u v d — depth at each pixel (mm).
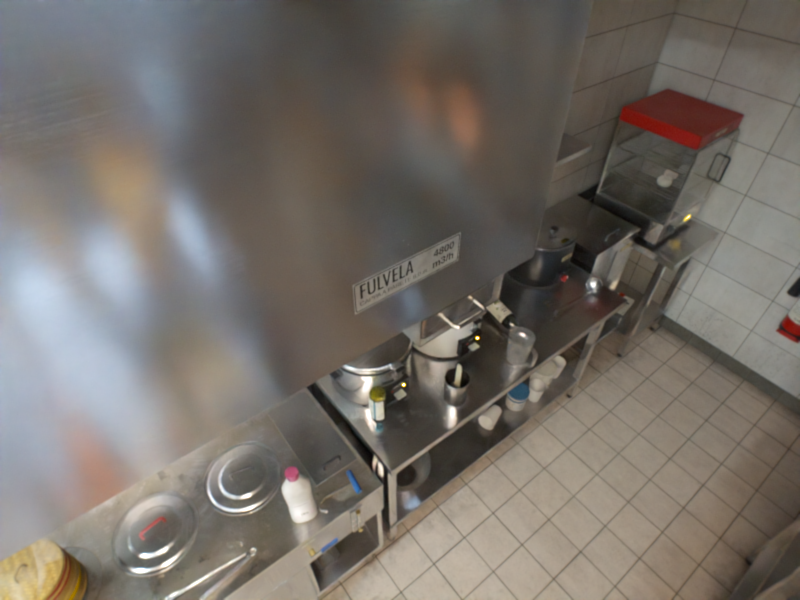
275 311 485
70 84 281
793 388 2903
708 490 2607
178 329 425
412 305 630
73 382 389
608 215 2758
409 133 464
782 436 2837
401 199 508
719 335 3145
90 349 383
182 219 371
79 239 332
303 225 447
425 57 427
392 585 2284
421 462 2478
